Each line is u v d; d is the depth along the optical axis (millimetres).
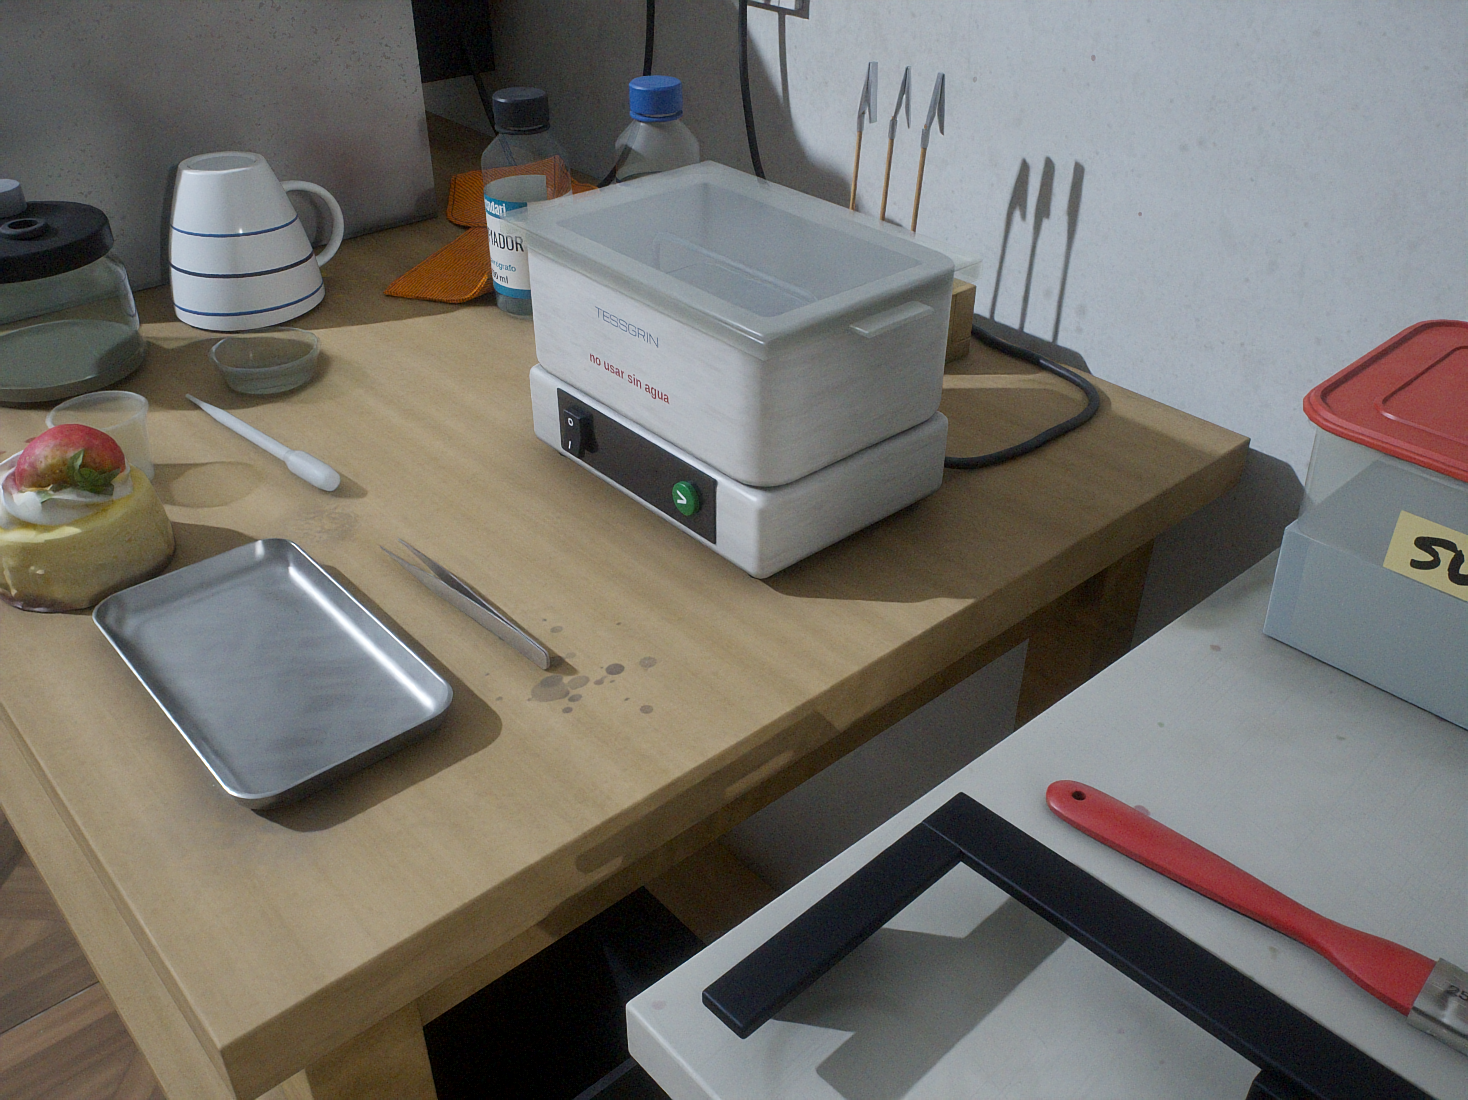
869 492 591
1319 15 608
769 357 512
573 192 1013
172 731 494
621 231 641
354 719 498
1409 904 427
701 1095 372
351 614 546
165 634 542
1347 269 642
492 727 497
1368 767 481
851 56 835
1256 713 507
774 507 549
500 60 1144
